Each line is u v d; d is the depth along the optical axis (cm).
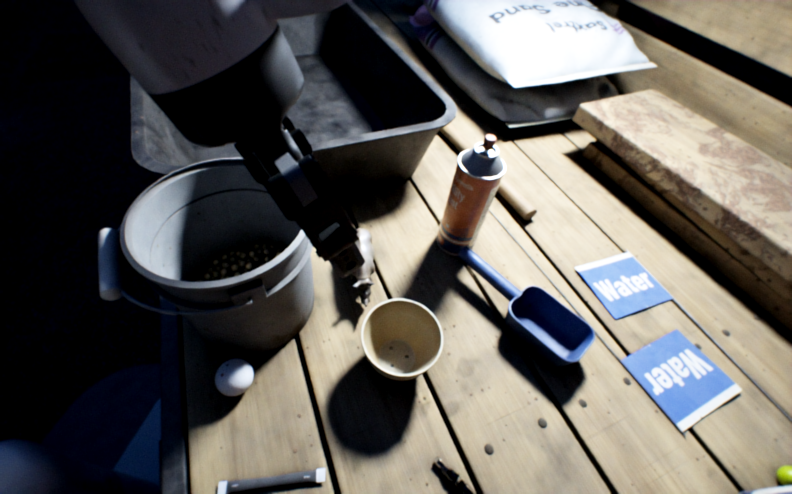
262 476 38.8
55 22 242.0
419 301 54.5
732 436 45.4
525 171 77.2
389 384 46.1
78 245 129.4
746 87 74.2
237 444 40.6
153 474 63.1
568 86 86.5
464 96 96.0
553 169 78.6
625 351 52.4
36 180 148.0
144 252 37.7
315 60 101.3
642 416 46.2
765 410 47.9
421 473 40.2
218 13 14.7
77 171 153.3
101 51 221.7
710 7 76.3
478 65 90.7
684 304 58.2
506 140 84.2
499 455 42.0
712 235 62.6
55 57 212.6
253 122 17.6
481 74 88.6
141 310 115.4
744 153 67.3
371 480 39.4
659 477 41.9
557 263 61.4
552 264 62.0
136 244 36.2
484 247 62.4
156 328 112.0
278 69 17.5
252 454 40.1
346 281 55.6
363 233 54.5
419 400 45.1
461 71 92.8
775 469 43.4
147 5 13.5
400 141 59.5
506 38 77.2
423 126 57.8
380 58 80.7
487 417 44.6
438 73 103.5
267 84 17.2
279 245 54.5
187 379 44.6
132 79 59.7
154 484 61.1
